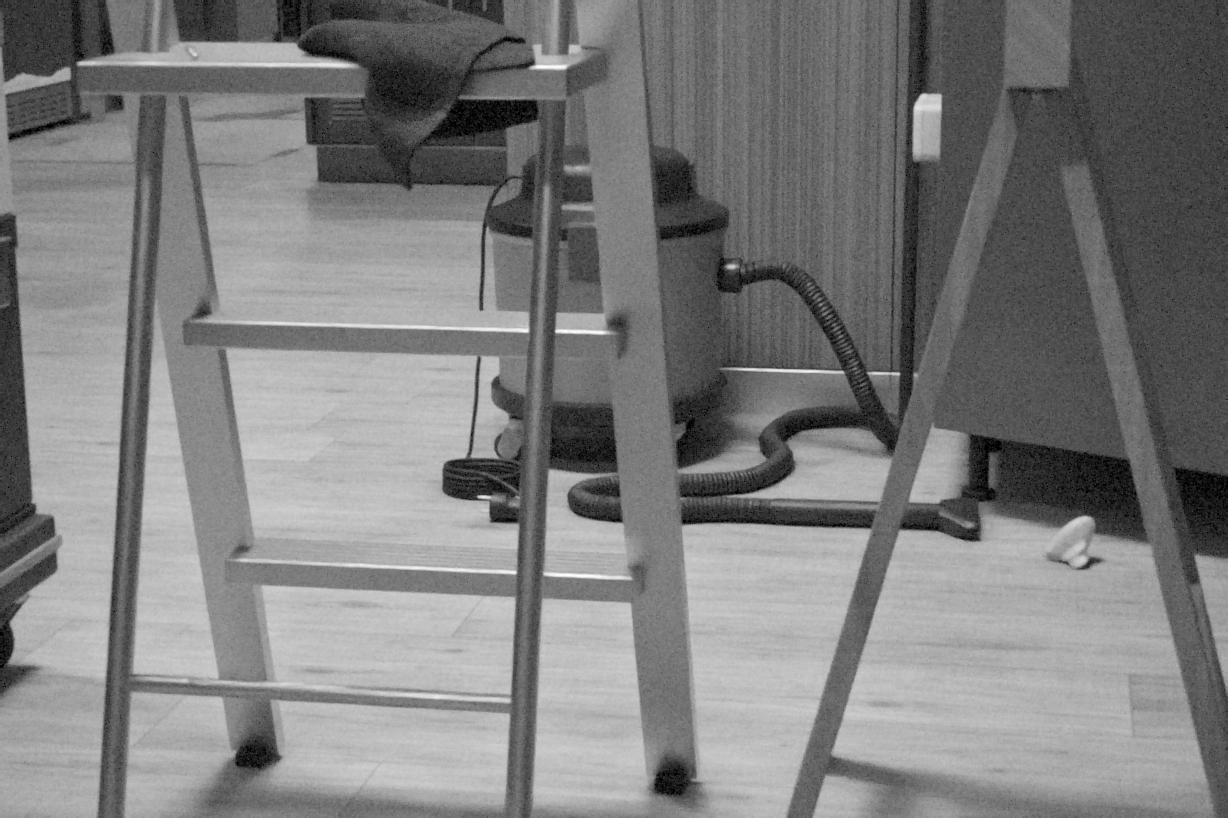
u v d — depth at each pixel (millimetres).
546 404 1822
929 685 2534
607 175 1952
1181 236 2886
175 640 2706
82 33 7948
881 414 3461
